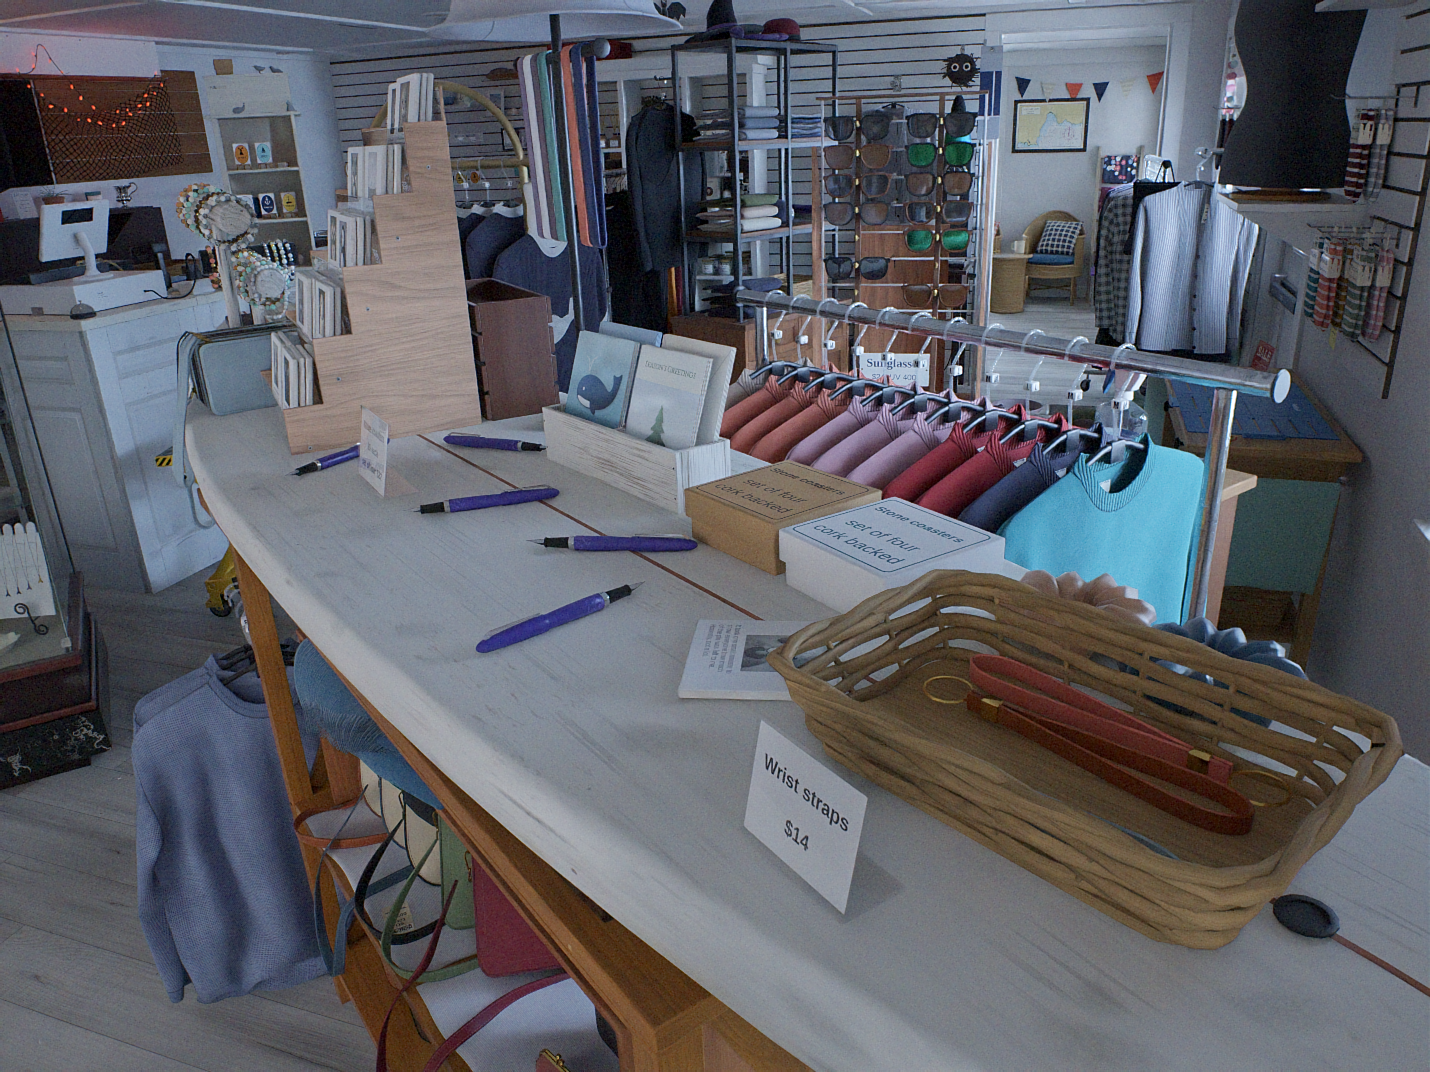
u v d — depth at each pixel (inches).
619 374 41.88
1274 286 151.50
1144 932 17.62
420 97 46.13
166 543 157.36
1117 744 21.73
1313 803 20.86
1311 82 102.28
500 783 23.55
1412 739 78.73
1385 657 86.92
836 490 34.45
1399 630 84.05
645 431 40.33
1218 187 155.87
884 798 21.61
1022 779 21.64
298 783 72.05
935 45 238.18
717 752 23.47
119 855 97.24
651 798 21.93
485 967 54.17
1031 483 52.83
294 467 45.75
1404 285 88.68
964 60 234.36
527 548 35.59
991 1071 15.28
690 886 19.38
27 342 145.04
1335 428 103.47
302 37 236.83
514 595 31.97
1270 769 21.04
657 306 198.83
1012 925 18.02
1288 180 104.64
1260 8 103.57
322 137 289.30
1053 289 384.90
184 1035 76.80
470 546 35.97
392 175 46.68
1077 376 264.98
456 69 277.12
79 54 204.59
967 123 78.72
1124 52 348.55
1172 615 59.32
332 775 71.06
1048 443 54.17
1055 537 51.13
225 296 58.50
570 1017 53.59
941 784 20.26
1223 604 107.96
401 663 28.04
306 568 34.65
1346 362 104.27
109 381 144.92
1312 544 97.72
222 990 77.92
